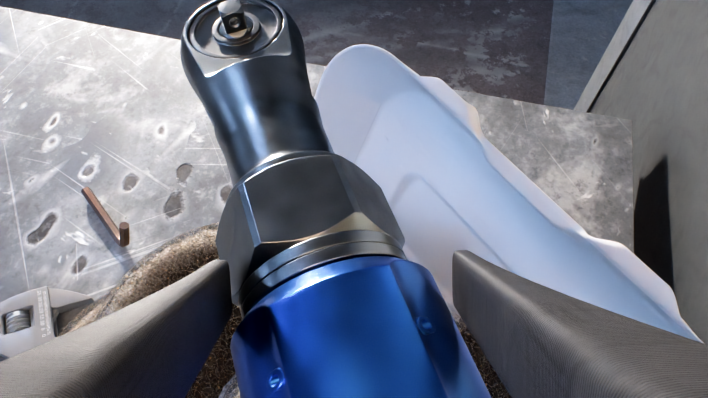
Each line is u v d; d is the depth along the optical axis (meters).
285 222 0.099
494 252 0.248
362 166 0.300
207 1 1.759
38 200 0.399
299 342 0.082
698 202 0.366
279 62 0.131
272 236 0.098
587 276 0.216
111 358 0.053
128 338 0.058
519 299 0.069
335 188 0.103
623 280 0.205
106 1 1.757
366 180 0.116
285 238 0.097
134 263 0.374
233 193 0.107
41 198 0.400
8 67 0.465
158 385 0.063
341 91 0.268
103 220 0.383
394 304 0.085
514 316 0.068
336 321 0.082
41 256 0.377
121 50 0.476
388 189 0.289
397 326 0.082
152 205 0.397
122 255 0.377
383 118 0.277
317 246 0.095
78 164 0.415
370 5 1.751
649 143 0.470
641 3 0.559
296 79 0.131
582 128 0.433
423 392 0.077
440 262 0.278
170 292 0.077
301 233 0.098
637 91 0.526
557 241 0.222
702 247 0.349
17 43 0.479
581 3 1.754
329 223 0.098
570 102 1.547
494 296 0.077
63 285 0.366
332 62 0.255
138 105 0.444
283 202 0.102
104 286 0.365
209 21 0.147
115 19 1.716
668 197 0.412
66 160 0.417
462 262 0.097
